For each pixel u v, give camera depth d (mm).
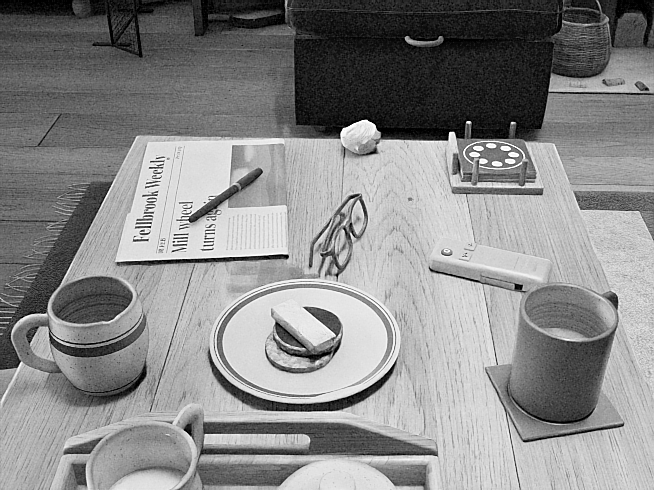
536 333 704
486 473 704
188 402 773
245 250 965
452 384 793
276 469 673
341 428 658
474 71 2098
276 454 676
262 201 1056
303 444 731
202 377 801
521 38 2074
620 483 695
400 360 821
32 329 1568
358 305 873
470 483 695
